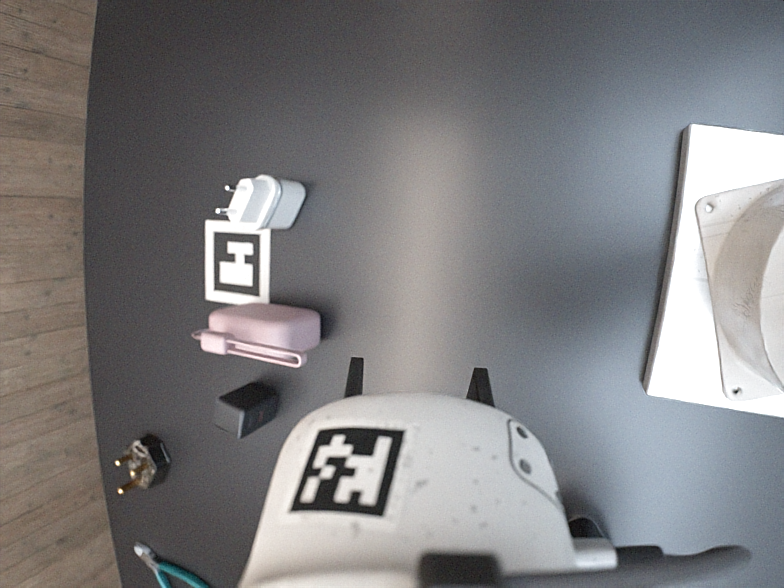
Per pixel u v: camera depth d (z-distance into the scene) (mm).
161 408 461
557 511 92
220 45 368
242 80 363
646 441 282
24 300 420
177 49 387
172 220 415
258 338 312
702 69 237
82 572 508
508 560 73
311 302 367
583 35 261
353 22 319
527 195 291
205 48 374
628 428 286
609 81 260
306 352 376
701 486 270
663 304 255
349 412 104
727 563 59
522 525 82
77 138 448
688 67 240
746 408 240
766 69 222
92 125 448
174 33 387
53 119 416
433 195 316
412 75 308
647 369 271
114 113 431
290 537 80
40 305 438
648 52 248
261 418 376
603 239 277
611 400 288
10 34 351
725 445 261
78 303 484
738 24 224
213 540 464
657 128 254
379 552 73
